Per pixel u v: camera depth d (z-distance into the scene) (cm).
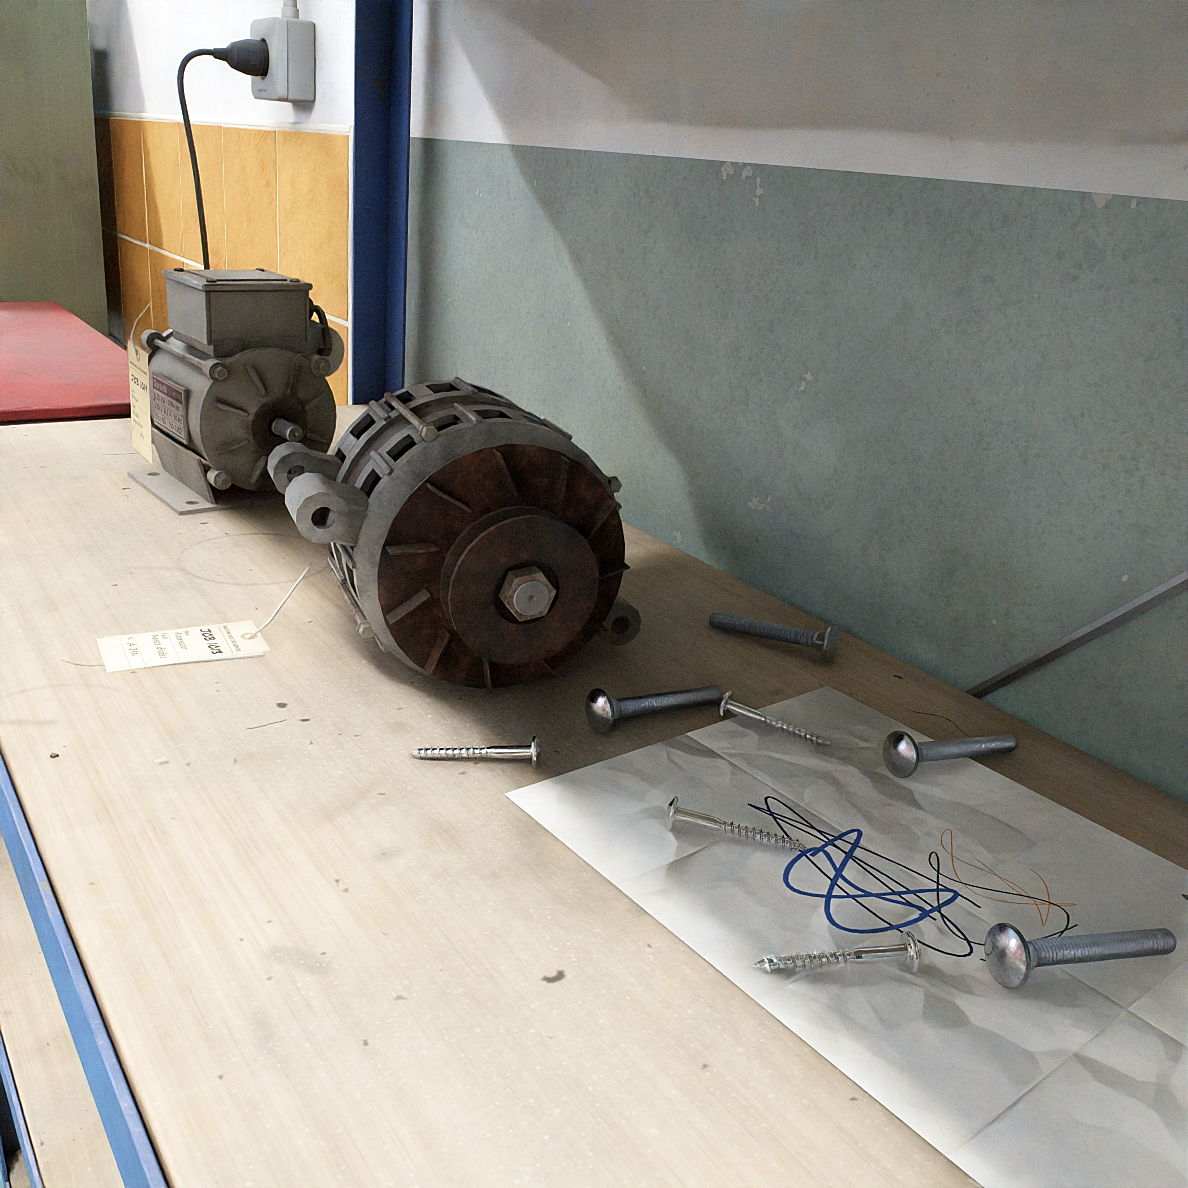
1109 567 55.0
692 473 80.2
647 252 80.6
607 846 43.8
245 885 39.7
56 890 39.1
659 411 82.2
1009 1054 34.8
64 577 64.6
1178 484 51.6
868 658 63.4
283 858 41.4
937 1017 36.2
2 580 63.4
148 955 35.9
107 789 44.6
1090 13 51.4
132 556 68.6
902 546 65.5
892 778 50.6
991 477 59.8
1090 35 51.6
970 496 61.1
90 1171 71.8
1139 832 48.1
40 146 179.3
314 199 126.1
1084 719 57.4
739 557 77.5
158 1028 33.0
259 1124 30.1
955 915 41.4
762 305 71.9
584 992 36.1
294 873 40.6
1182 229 49.6
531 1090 32.1
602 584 54.8
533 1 87.2
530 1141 30.4
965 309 59.5
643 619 66.0
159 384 79.5
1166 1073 34.6
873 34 61.6
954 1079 33.7
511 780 47.9
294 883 40.1
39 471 83.3
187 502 78.5
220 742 48.8
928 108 59.4
